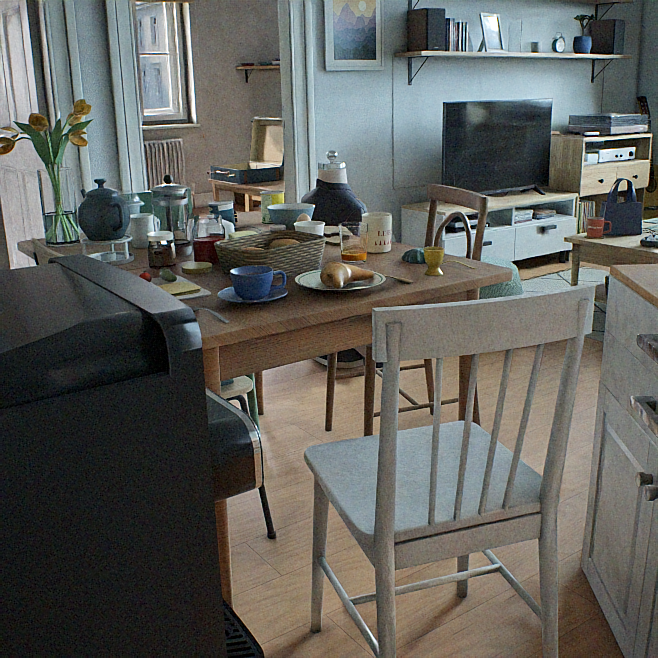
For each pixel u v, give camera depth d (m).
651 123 5.912
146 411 0.626
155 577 0.668
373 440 1.655
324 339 1.659
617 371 1.681
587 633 1.718
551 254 5.422
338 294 1.665
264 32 8.110
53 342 0.598
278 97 8.387
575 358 1.274
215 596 0.710
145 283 0.740
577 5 5.353
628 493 1.613
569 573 1.935
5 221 4.444
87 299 0.692
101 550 0.631
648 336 1.433
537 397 3.029
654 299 1.468
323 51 4.271
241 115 8.184
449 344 1.174
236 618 0.860
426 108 4.786
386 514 1.274
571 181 5.162
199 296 1.669
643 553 1.528
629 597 1.622
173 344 0.627
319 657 1.671
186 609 0.695
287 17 4.104
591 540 1.878
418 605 1.833
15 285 0.756
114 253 2.042
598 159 5.277
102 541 0.630
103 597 0.643
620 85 5.824
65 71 3.499
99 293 0.712
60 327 0.619
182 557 0.679
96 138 3.668
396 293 1.662
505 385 1.243
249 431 0.733
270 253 1.747
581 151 5.050
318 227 1.959
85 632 0.640
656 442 1.464
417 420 2.852
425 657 1.662
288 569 1.986
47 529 0.600
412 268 1.883
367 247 2.064
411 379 3.249
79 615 0.633
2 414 0.559
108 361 0.611
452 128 4.565
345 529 2.161
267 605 1.847
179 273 1.892
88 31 3.529
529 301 1.195
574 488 2.343
